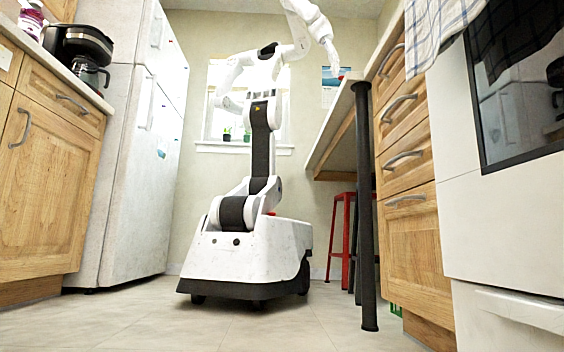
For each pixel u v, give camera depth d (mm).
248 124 1651
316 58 2729
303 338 830
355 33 2804
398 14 802
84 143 1327
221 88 1805
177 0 2711
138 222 1605
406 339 853
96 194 1429
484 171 408
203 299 1242
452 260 473
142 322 932
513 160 359
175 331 852
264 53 1838
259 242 1153
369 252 976
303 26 1687
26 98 1009
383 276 911
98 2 1684
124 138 1499
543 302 316
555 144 306
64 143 1209
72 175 1257
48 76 1102
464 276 442
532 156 333
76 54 1437
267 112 1605
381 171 972
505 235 368
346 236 1858
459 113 470
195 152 2484
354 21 2835
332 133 1635
